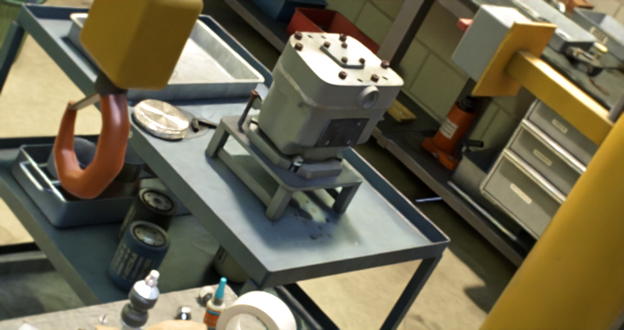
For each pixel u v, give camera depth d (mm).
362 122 2166
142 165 2555
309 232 2160
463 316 3856
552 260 1771
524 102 4444
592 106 1798
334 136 2134
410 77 4795
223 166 2227
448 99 4676
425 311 3772
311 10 4759
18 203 2385
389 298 3740
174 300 1765
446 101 4683
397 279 3867
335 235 2195
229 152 2286
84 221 2462
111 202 2481
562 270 1757
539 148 3592
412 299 2381
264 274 1929
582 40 3663
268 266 1998
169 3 741
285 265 2025
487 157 4347
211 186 2142
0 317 2594
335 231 2208
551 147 3534
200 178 2148
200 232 2656
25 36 3881
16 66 3927
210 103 2432
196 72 2523
